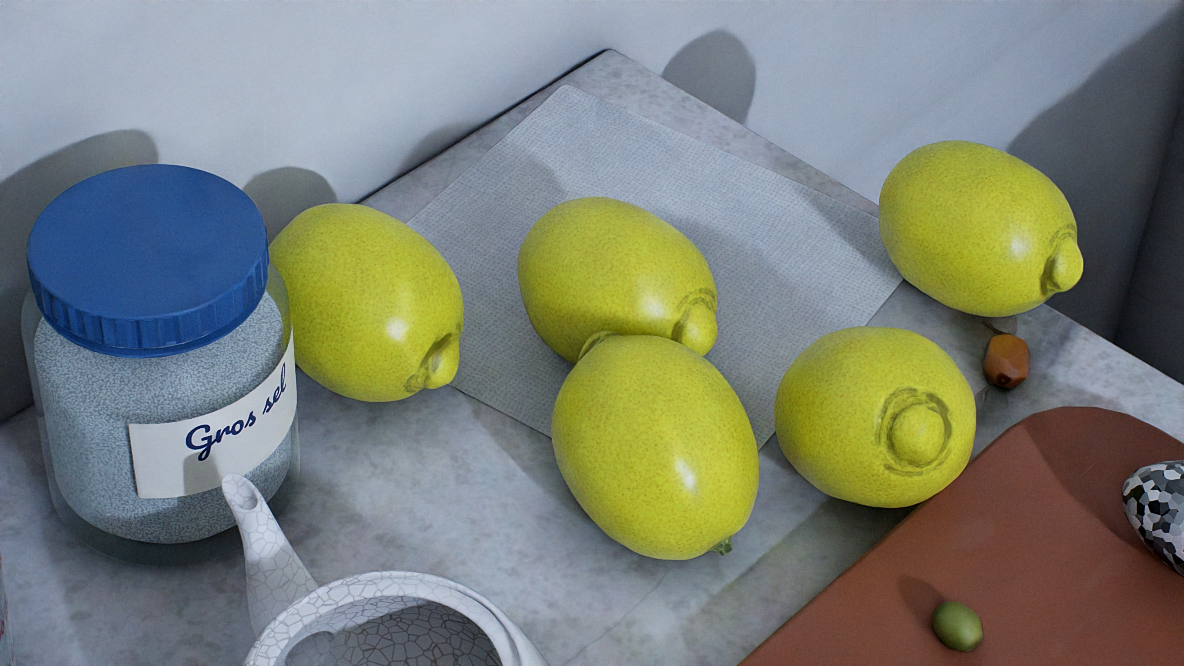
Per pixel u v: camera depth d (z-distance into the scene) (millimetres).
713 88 1256
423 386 936
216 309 817
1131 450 931
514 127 1100
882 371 870
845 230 1053
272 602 818
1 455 932
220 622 874
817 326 1005
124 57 896
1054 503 908
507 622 771
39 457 932
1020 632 860
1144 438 936
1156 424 971
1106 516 904
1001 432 964
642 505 865
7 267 907
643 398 867
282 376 863
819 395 878
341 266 918
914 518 899
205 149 961
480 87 1088
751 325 1004
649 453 861
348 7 984
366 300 913
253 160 988
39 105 875
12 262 907
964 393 881
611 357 882
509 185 1067
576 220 943
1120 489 915
